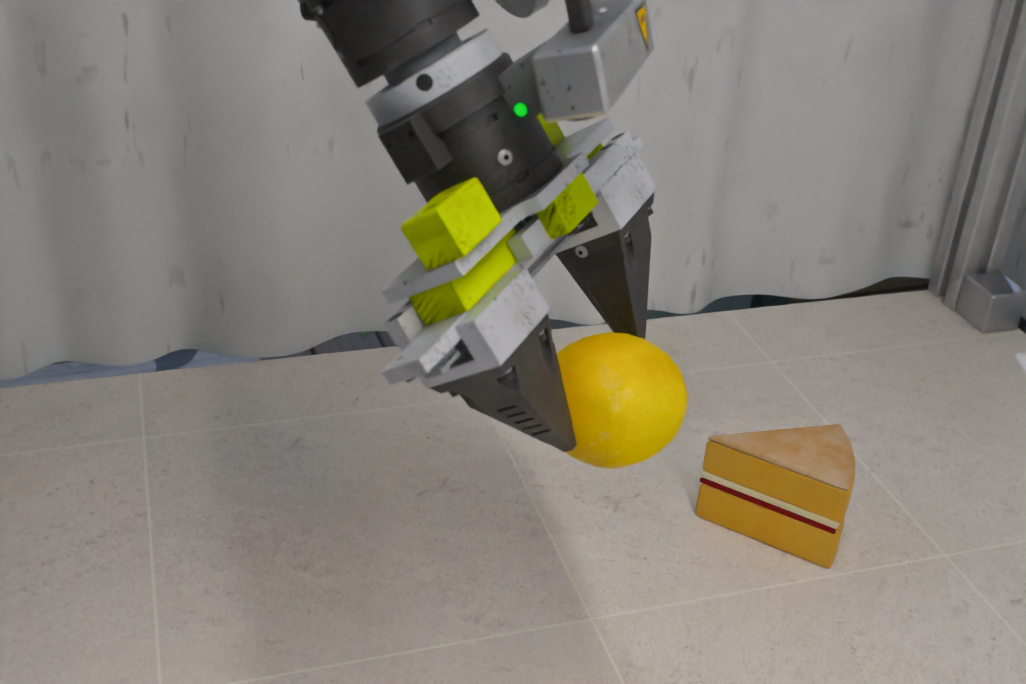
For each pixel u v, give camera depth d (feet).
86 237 2.736
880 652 2.230
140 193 2.735
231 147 2.700
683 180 3.108
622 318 1.816
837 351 3.175
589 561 2.401
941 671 2.197
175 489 2.520
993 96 3.165
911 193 3.426
